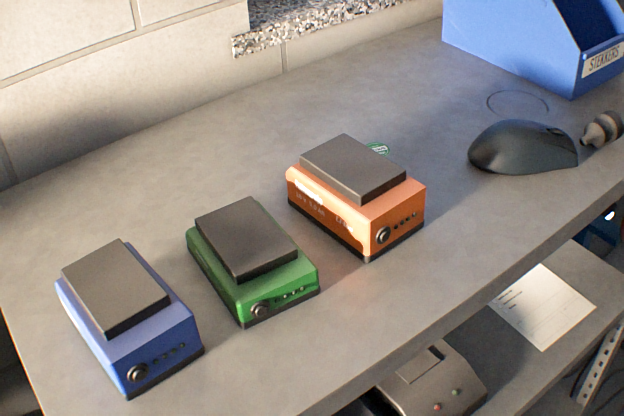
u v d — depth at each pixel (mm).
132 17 679
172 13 708
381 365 472
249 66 818
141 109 749
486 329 950
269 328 497
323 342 483
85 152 729
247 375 461
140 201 636
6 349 791
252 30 790
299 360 470
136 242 586
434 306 504
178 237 589
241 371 464
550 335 928
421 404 796
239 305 476
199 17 734
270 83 821
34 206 641
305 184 571
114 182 666
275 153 691
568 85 744
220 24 757
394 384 816
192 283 540
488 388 863
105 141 740
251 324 494
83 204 638
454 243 562
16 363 813
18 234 605
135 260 477
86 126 713
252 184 648
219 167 676
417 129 714
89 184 666
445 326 509
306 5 850
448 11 867
